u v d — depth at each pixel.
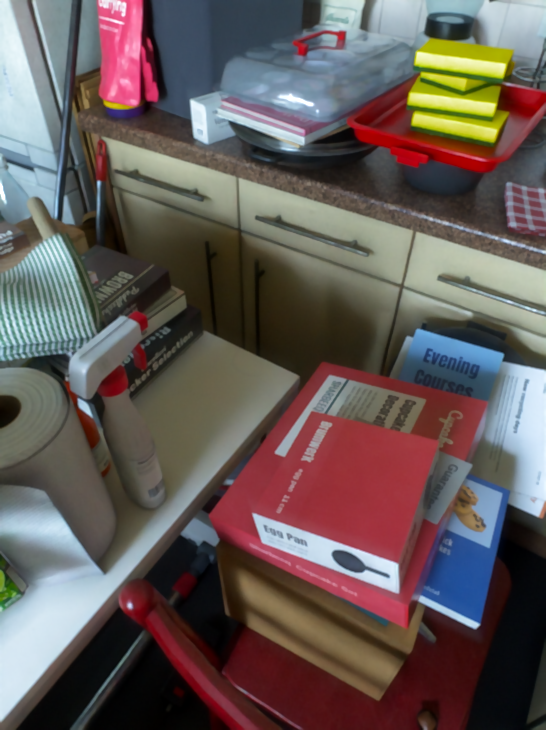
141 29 1.114
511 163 1.040
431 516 0.604
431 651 0.833
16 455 0.456
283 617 0.744
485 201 0.929
